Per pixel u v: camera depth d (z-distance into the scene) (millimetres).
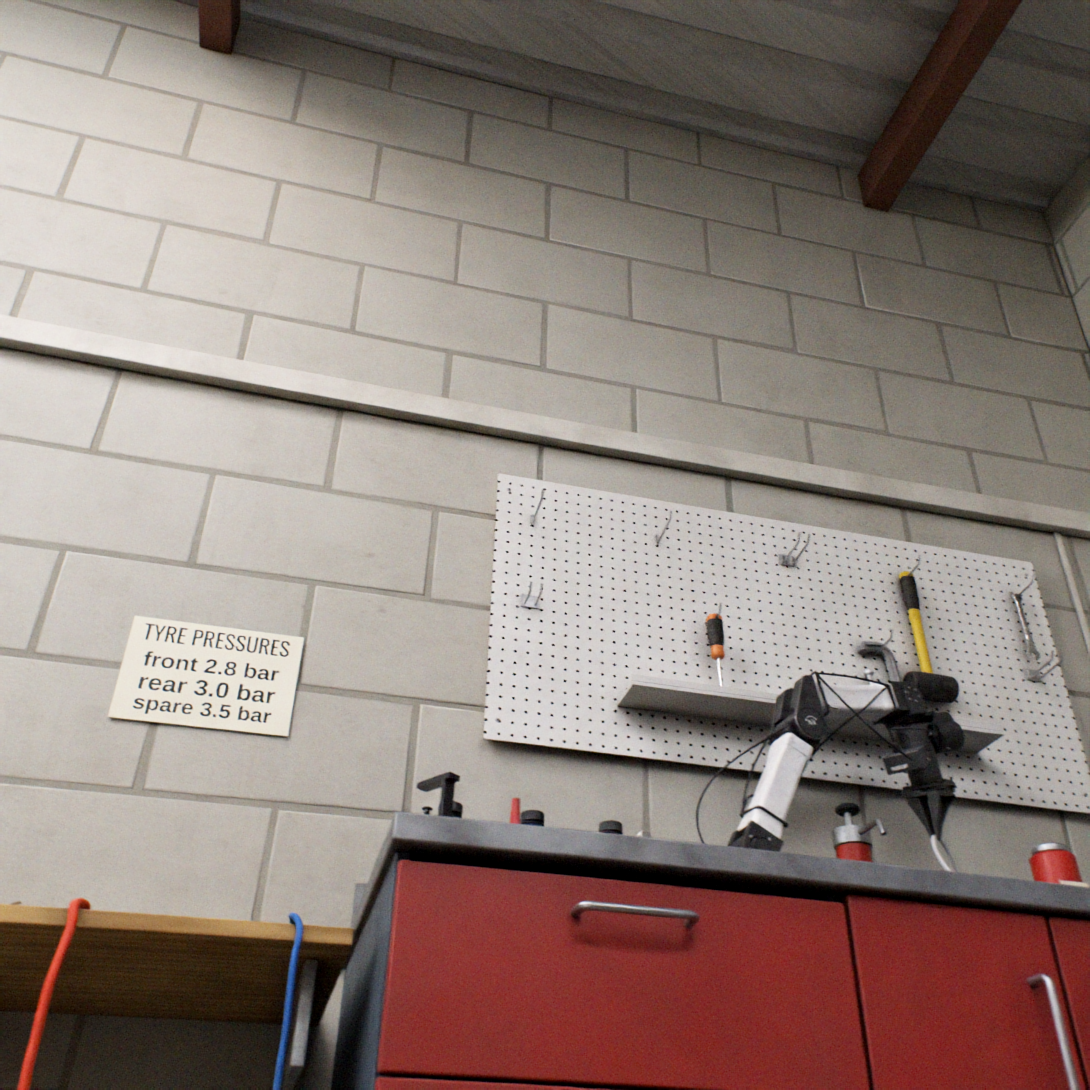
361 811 1938
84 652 1965
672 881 1389
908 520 2658
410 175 2868
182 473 2214
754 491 2582
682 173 3168
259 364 2371
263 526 2194
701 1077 1236
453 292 2680
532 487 2388
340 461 2326
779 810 1835
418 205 2815
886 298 3096
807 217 3207
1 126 2591
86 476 2156
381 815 1943
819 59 3114
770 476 2579
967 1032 1344
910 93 3123
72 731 1887
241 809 1887
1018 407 2986
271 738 1966
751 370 2801
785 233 3140
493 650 2146
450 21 3024
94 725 1902
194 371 2317
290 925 1326
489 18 3015
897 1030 1323
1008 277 3295
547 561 2293
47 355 2285
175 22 2948
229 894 1810
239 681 2003
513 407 2532
